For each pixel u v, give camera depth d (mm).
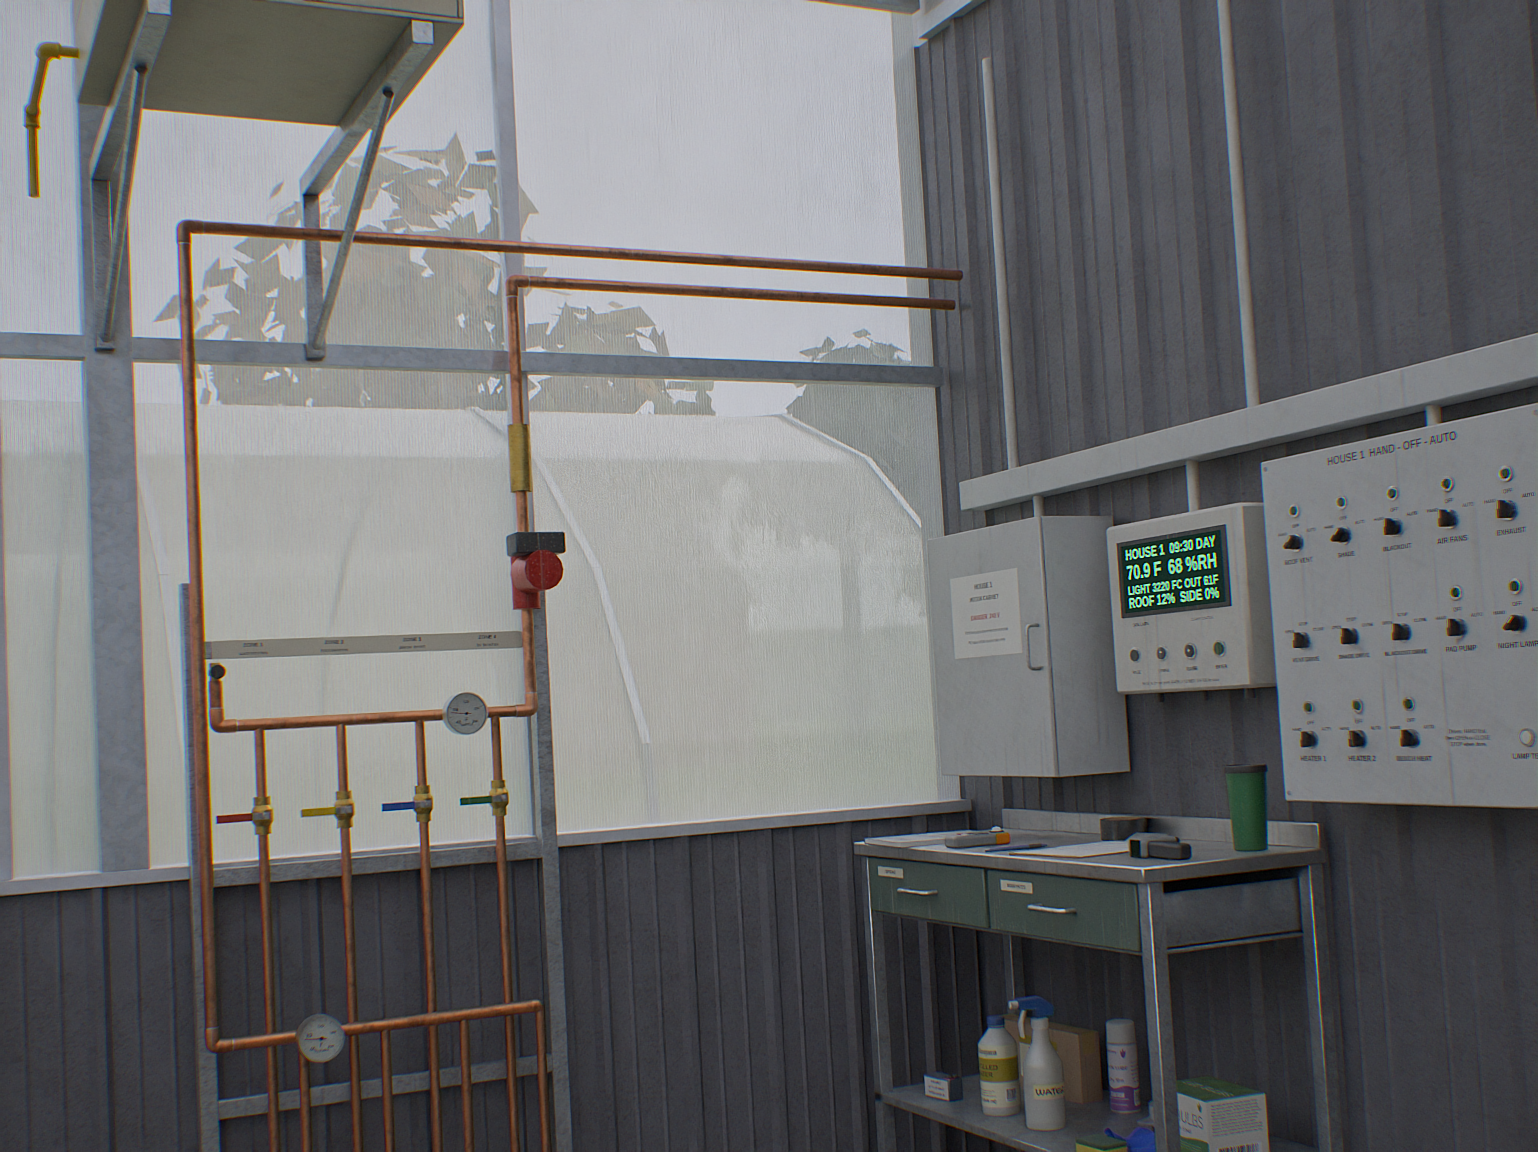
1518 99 3209
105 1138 3861
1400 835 3479
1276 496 3546
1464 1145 3373
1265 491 3574
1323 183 3645
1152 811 4183
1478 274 3298
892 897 4347
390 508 4291
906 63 5025
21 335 3922
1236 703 3905
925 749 4870
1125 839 4081
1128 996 4273
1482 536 3090
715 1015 4510
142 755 3957
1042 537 4177
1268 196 3770
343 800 4051
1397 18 3457
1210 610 3792
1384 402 3386
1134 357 4180
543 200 4524
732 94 4780
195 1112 3961
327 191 4289
